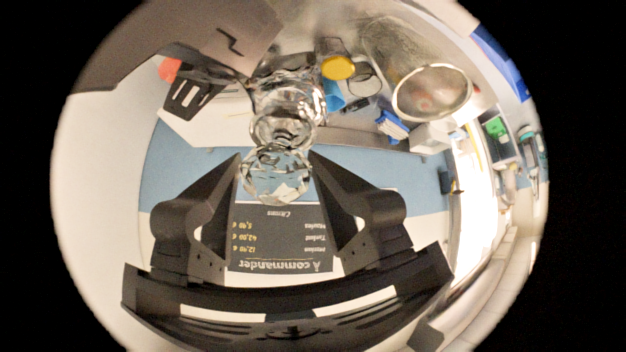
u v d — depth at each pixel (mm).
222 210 83
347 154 638
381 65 170
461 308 312
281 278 512
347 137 631
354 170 627
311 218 563
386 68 159
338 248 81
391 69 146
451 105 148
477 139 984
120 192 363
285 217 554
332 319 51
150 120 521
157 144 561
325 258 536
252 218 542
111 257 221
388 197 55
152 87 442
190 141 450
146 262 433
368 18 138
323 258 536
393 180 639
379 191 61
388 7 90
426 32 111
